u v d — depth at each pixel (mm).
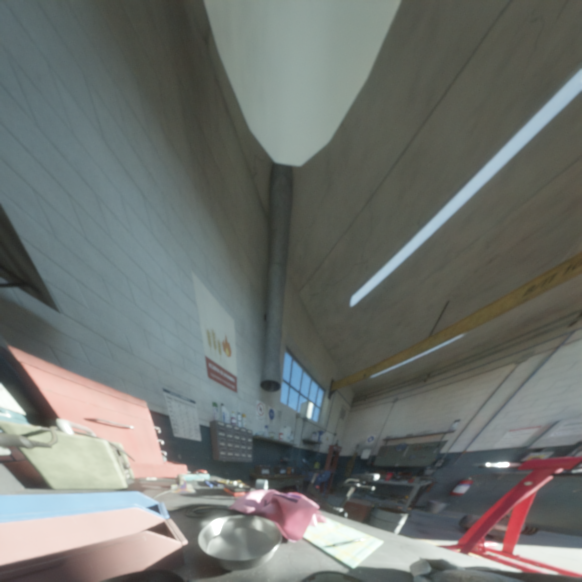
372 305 2382
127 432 833
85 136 1160
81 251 1157
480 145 1654
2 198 1044
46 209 1100
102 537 215
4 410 635
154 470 924
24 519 194
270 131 163
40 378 679
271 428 2581
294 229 1830
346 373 3649
